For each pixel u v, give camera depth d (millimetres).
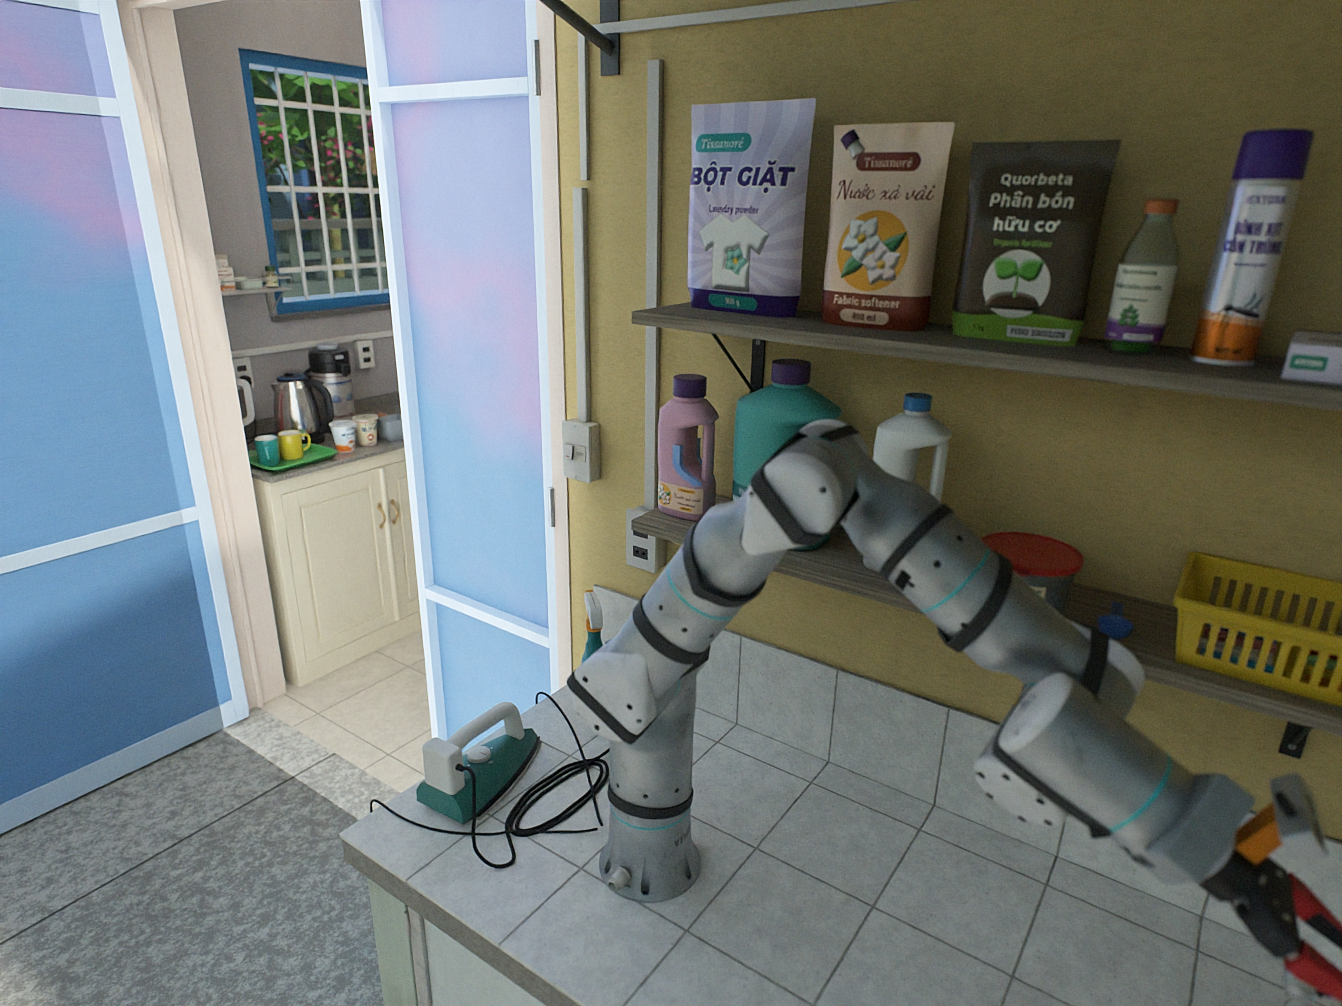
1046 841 1365
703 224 1297
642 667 1060
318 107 3406
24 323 2238
